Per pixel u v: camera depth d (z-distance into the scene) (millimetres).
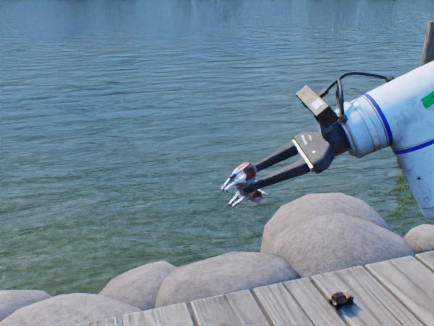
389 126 710
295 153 800
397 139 728
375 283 983
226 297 944
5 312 1739
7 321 1498
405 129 715
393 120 708
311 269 1603
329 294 949
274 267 1599
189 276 1613
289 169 736
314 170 719
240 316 889
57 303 1558
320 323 869
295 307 913
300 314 893
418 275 1009
